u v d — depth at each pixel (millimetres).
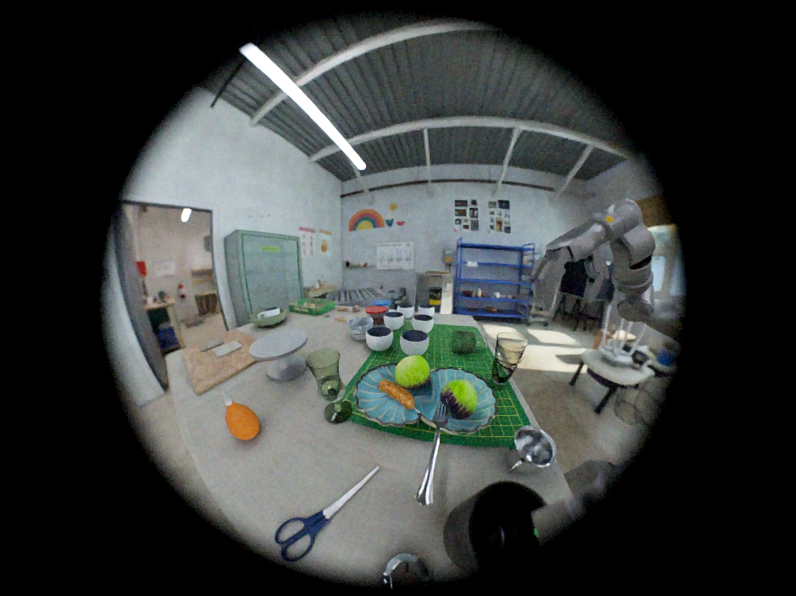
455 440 194
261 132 1168
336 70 677
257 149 1243
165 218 1456
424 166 2835
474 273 3134
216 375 265
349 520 80
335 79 781
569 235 128
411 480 136
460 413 202
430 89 981
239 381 285
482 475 126
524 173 2188
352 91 1002
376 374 357
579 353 1290
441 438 202
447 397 223
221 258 1237
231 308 1415
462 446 182
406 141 2045
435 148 2188
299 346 349
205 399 190
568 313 2334
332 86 878
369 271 3854
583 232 109
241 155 1078
